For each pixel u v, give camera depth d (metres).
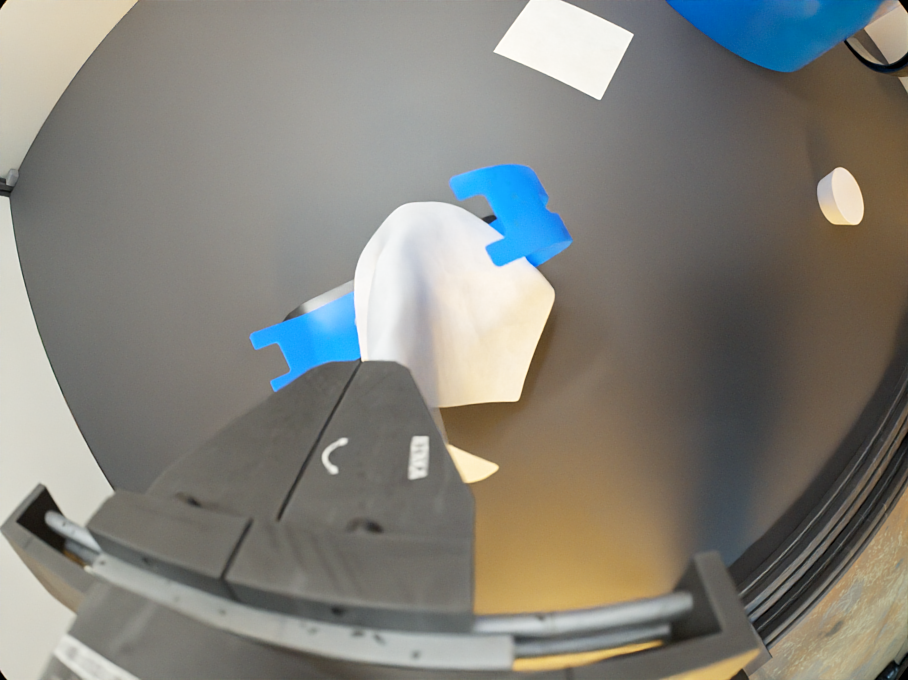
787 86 0.225
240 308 0.270
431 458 0.080
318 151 0.260
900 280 0.222
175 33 0.265
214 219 0.269
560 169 0.249
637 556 0.258
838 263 0.232
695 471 0.252
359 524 0.056
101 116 0.276
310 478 0.073
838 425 0.238
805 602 0.218
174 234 0.272
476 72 0.249
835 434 0.239
